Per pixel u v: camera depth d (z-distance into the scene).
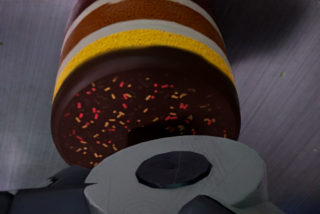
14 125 0.291
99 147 0.198
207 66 0.177
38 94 0.274
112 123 0.188
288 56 0.264
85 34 0.193
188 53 0.176
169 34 0.181
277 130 0.308
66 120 0.185
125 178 0.056
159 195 0.051
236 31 0.250
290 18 0.246
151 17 0.187
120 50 0.171
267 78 0.275
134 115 0.186
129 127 0.191
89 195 0.053
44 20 0.238
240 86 0.278
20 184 0.334
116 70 0.169
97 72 0.170
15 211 0.053
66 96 0.177
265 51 0.261
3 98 0.274
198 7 0.211
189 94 0.180
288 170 0.340
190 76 0.173
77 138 0.193
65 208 0.053
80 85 0.174
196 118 0.189
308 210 0.381
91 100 0.179
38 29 0.242
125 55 0.169
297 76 0.275
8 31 0.241
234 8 0.240
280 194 0.361
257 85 0.279
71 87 0.175
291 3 0.239
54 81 0.268
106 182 0.056
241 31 0.250
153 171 0.056
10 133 0.296
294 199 0.368
